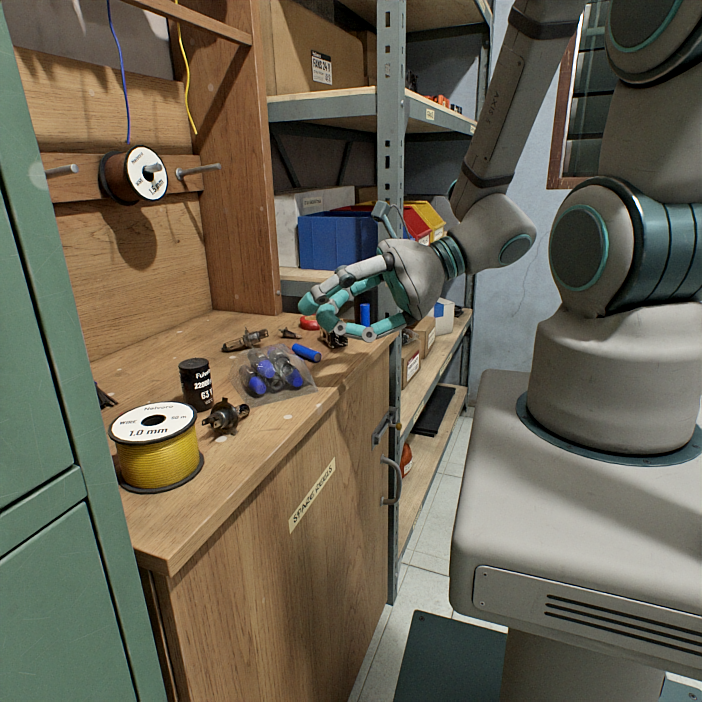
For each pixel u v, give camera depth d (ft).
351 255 3.663
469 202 2.233
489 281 7.134
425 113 3.560
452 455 6.621
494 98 1.913
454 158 6.753
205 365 2.157
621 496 1.240
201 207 3.530
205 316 3.649
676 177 1.178
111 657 1.227
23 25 2.374
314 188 4.510
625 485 1.281
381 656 3.929
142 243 3.077
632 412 1.346
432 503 5.698
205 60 3.131
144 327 3.174
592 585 1.043
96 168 2.641
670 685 2.726
